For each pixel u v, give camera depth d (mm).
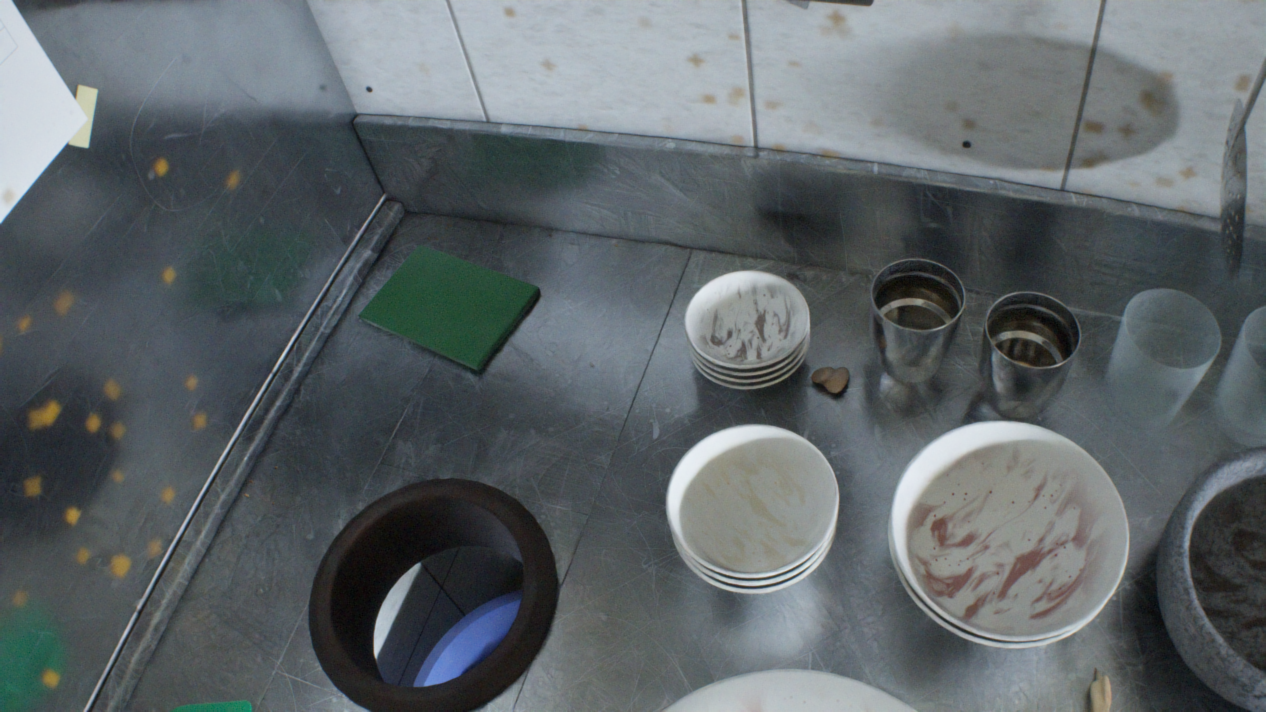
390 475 774
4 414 562
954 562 623
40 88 539
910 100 669
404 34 778
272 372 838
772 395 759
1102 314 753
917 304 750
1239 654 544
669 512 618
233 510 778
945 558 626
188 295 718
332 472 785
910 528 615
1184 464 659
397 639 1146
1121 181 655
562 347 823
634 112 773
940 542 632
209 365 756
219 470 789
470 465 767
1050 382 656
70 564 637
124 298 653
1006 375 663
